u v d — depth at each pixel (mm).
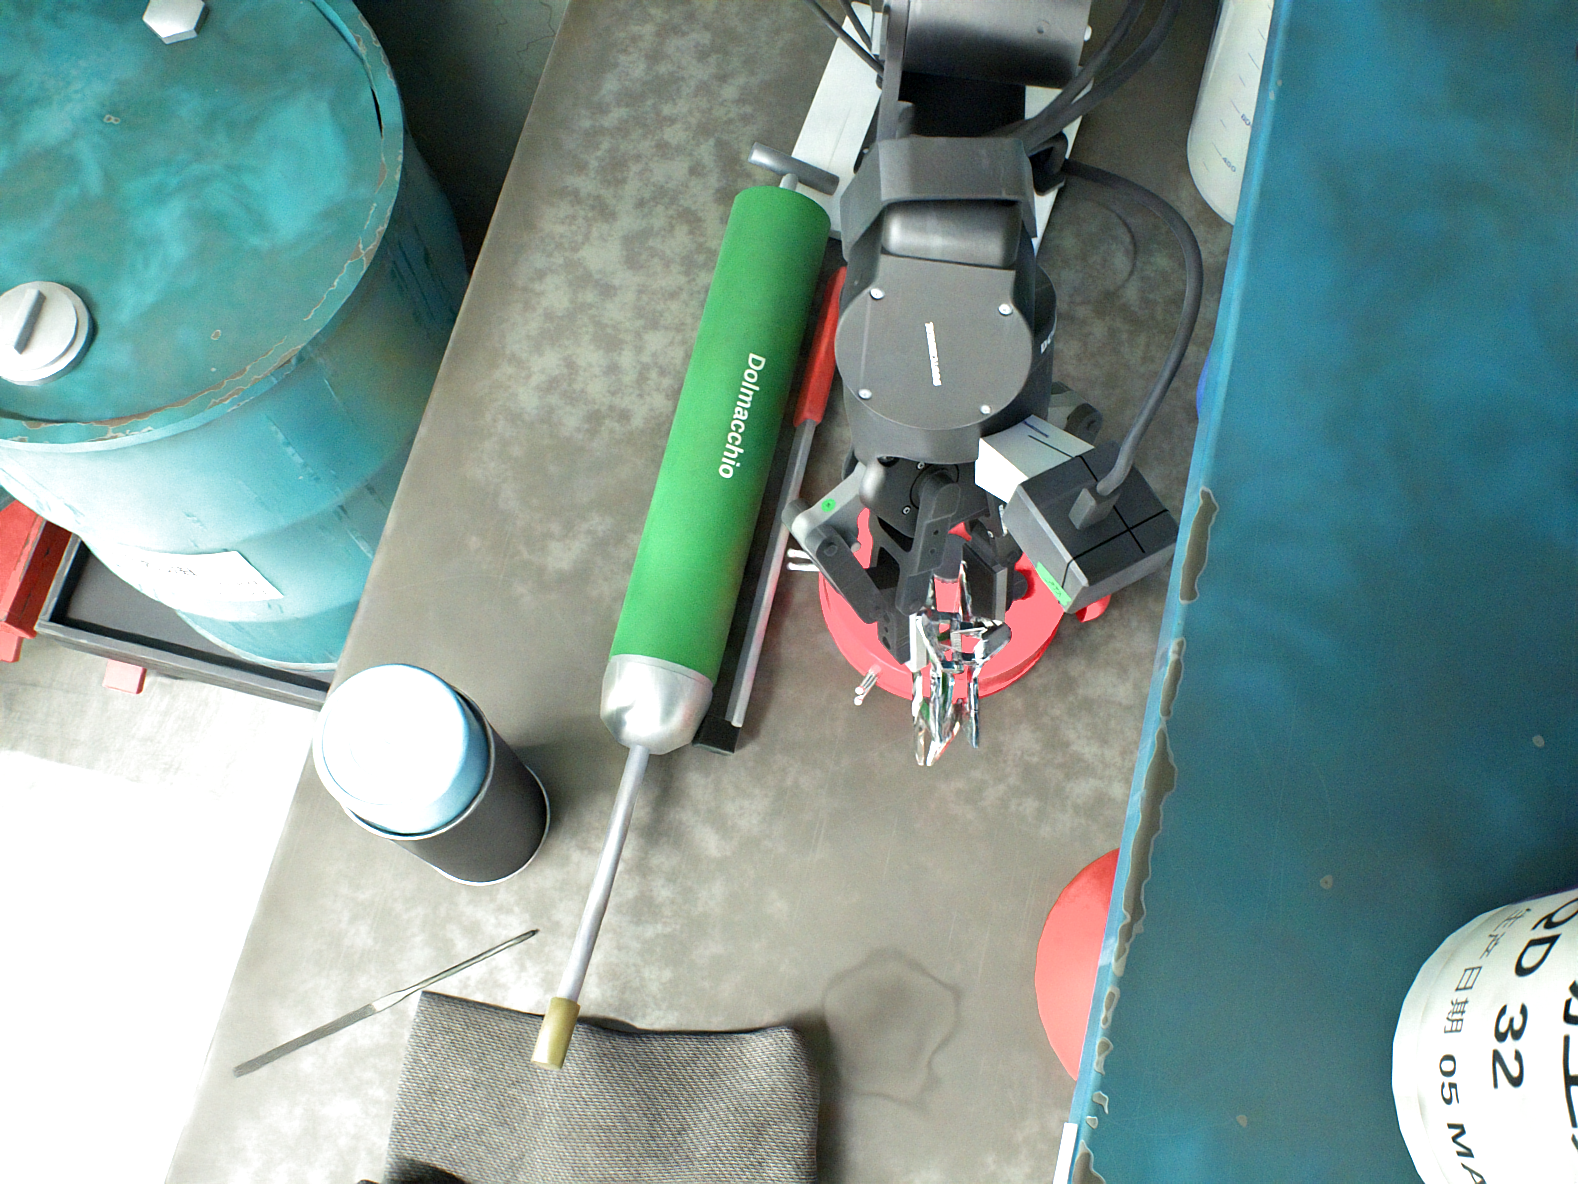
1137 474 516
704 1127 732
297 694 1500
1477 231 427
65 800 1645
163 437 993
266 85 1074
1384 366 415
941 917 785
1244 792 381
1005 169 427
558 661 824
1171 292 890
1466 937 350
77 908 1611
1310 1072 361
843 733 813
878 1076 762
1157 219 904
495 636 828
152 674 1686
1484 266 424
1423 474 406
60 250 1036
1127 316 885
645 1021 770
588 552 842
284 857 793
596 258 895
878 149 423
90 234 1039
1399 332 418
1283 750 384
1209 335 882
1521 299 421
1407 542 400
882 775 806
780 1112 729
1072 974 756
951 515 585
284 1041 766
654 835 797
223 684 1546
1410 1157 356
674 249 897
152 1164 1537
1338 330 418
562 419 865
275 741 1664
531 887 789
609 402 868
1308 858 376
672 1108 741
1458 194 431
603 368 874
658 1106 741
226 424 1020
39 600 1575
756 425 811
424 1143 751
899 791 804
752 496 808
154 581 1305
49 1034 1573
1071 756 810
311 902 786
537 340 879
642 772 777
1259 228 427
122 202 1046
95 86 1074
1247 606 395
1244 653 391
